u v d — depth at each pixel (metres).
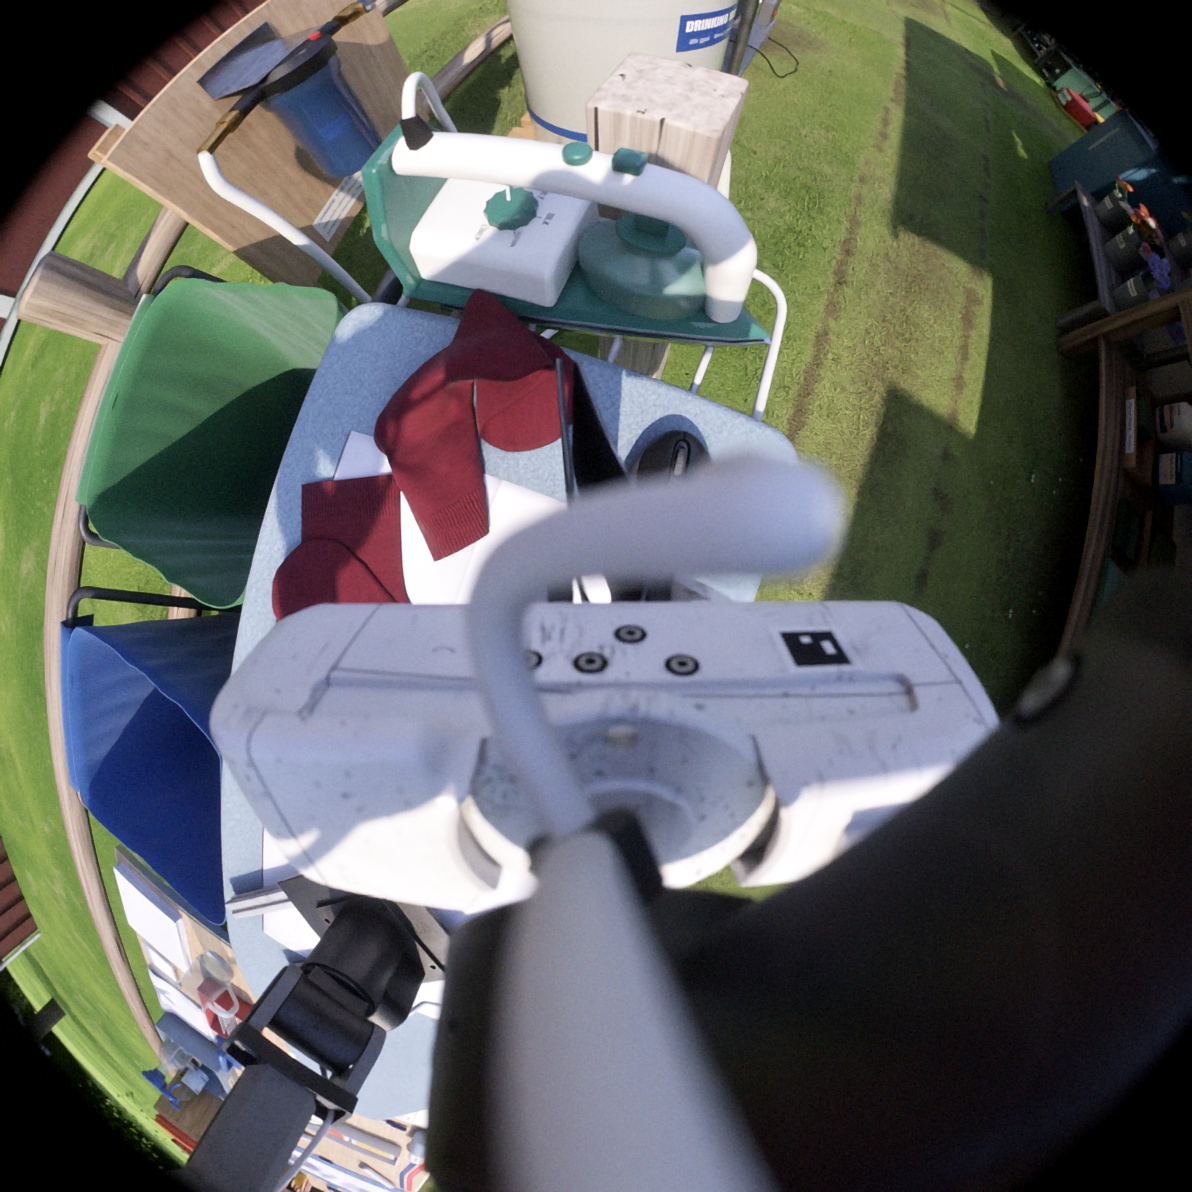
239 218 0.444
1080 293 1.098
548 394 0.329
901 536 1.213
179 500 0.612
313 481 0.339
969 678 0.113
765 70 1.027
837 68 1.006
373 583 0.340
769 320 1.156
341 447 0.337
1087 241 1.006
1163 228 0.515
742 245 0.227
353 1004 0.250
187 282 0.393
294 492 0.340
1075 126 0.878
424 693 0.115
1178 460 0.789
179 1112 0.356
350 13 0.217
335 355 0.329
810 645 0.128
